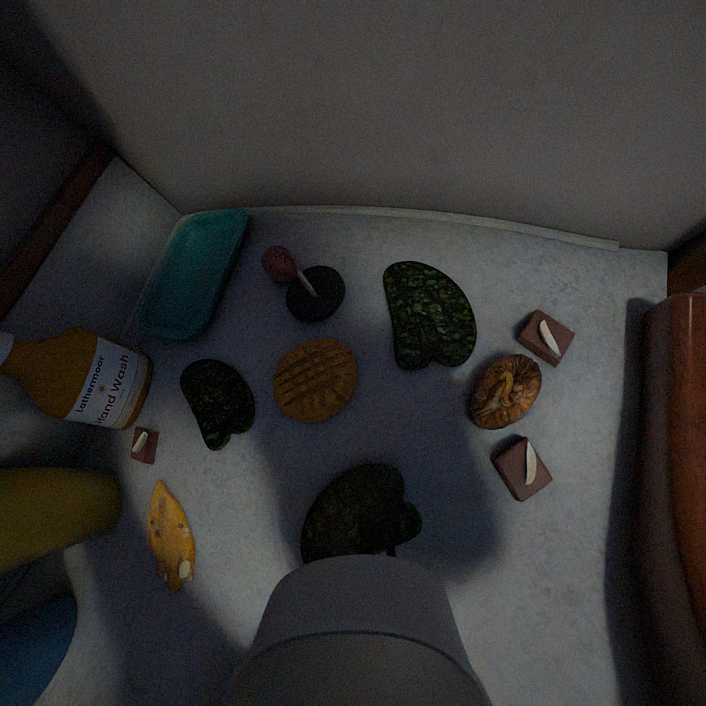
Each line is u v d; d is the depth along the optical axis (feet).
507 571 0.486
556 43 0.356
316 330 0.781
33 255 0.711
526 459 0.504
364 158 0.677
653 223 0.529
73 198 0.759
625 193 0.494
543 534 0.488
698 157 0.430
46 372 0.623
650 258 0.569
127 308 1.037
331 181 0.791
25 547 0.605
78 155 0.784
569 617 0.437
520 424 0.571
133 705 0.619
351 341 0.743
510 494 0.535
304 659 0.193
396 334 0.692
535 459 0.493
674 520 0.378
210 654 0.596
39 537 0.619
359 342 0.735
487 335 0.647
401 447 0.633
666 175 0.454
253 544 0.657
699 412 0.396
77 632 0.724
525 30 0.352
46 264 0.748
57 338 0.657
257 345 0.823
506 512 0.526
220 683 0.571
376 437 0.655
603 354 0.549
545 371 0.584
